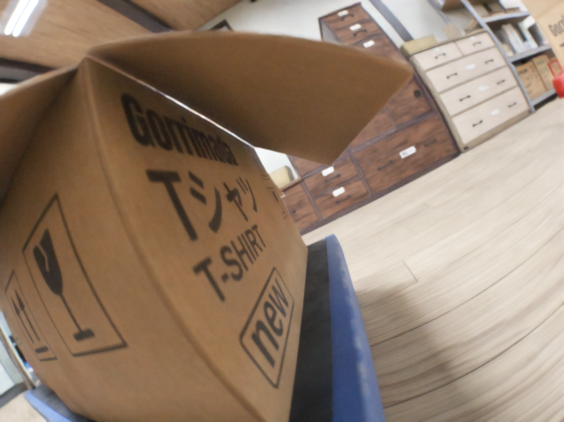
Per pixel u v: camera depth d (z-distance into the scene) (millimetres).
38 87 51
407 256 557
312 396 107
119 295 82
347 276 285
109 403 102
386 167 1438
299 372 135
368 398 92
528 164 507
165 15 1555
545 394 67
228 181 207
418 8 1460
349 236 1033
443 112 1301
